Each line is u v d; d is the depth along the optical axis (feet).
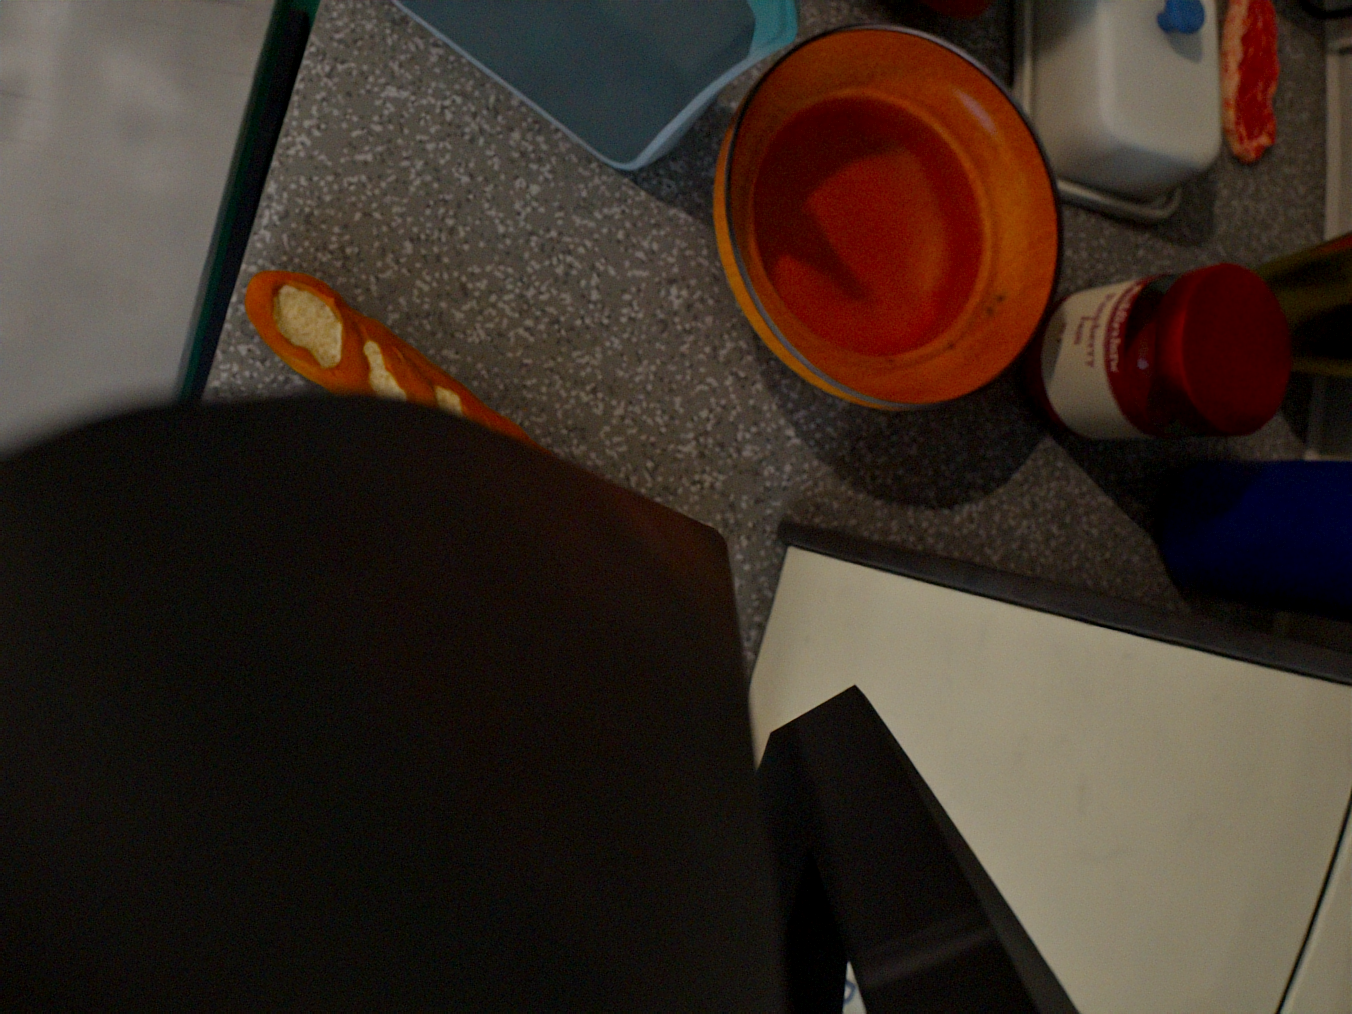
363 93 1.428
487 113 1.415
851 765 0.219
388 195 1.410
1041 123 1.319
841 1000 0.183
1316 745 0.702
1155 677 0.796
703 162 1.390
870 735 0.222
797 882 0.200
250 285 1.342
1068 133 1.262
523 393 1.371
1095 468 1.304
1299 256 1.145
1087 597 0.855
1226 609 1.261
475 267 1.393
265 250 1.412
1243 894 0.697
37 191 1.742
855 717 0.234
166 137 1.739
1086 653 0.850
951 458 1.323
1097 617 0.844
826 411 1.342
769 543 1.328
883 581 1.077
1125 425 1.116
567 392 1.367
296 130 1.428
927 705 0.969
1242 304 0.965
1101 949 0.751
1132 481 1.297
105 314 1.712
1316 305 1.077
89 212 1.733
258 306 1.325
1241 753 0.731
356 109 1.426
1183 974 0.703
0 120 1.761
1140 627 0.810
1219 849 0.719
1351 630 1.089
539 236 1.392
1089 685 0.839
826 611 1.156
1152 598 1.274
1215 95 1.168
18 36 1.777
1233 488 1.132
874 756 0.214
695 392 1.357
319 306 1.330
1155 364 1.012
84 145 1.746
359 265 1.402
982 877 0.169
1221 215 1.329
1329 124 1.326
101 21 1.770
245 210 3.636
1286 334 0.956
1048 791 0.835
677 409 1.356
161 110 1.745
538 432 1.364
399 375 1.296
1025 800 0.849
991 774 0.884
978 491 1.315
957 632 0.967
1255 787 0.718
